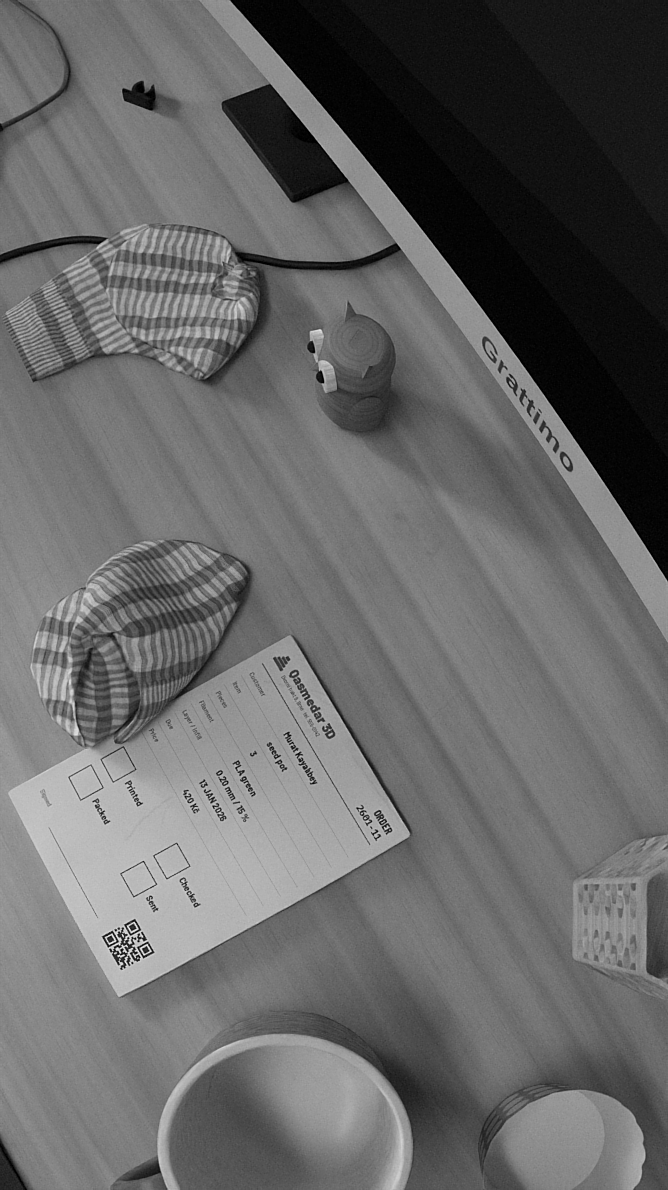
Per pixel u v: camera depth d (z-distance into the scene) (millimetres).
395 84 200
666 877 422
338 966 412
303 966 412
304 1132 384
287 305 501
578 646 454
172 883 414
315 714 436
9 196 522
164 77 550
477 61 166
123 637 410
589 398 200
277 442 479
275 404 485
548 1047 402
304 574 461
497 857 426
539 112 159
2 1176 374
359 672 449
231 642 451
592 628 457
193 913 411
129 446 477
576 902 415
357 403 444
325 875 416
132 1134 387
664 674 451
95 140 534
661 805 434
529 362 217
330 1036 328
